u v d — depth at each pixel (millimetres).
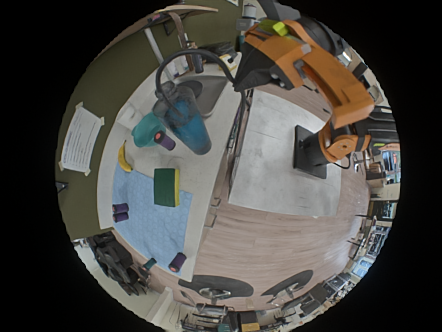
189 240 223
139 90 243
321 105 1393
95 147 131
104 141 175
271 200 214
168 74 191
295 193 216
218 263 940
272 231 1018
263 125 245
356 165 1107
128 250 861
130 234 209
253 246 988
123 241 894
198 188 248
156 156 262
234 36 651
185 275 194
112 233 875
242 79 75
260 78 68
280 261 919
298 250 938
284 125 246
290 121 249
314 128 249
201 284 827
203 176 252
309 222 1015
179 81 318
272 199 215
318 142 162
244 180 222
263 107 256
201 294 732
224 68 66
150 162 259
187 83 295
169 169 220
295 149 231
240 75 81
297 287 682
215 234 1021
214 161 259
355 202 990
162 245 213
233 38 681
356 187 1055
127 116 195
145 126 247
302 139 224
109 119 166
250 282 849
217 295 717
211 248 986
